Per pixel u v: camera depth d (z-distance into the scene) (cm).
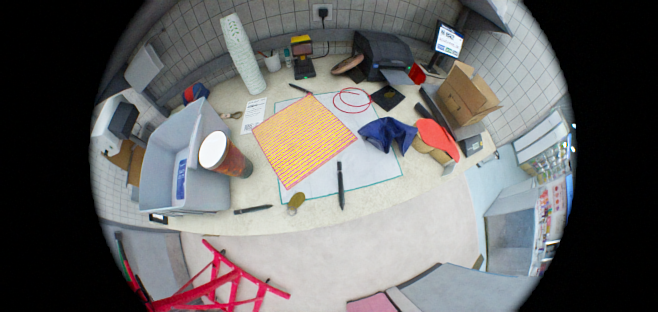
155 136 21.7
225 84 51.0
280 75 51.5
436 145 33.4
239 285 73.1
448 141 34.3
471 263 76.9
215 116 30.1
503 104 31.5
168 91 32.6
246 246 94.1
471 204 111.9
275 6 29.5
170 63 24.1
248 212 29.0
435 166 36.7
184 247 75.8
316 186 33.6
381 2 33.3
